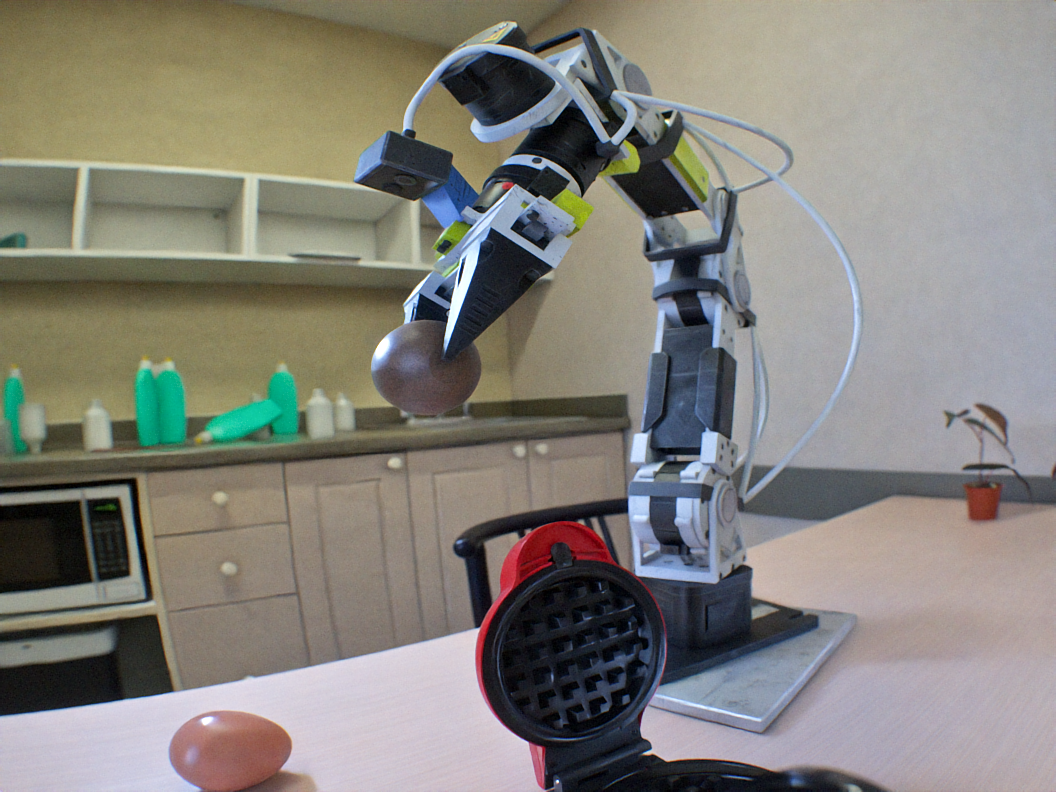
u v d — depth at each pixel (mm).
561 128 388
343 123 2009
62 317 1489
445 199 352
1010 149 979
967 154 1050
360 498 1405
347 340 2014
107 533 1089
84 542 1059
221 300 1771
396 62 2129
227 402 1776
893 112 1160
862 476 1279
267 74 1841
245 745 318
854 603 623
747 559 848
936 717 365
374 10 1944
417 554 1481
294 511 1311
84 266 1381
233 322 1793
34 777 295
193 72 1692
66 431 1475
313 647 1310
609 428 1821
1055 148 910
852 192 1265
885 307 1232
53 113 1441
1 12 1295
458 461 1561
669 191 531
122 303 1594
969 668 428
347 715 438
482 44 320
